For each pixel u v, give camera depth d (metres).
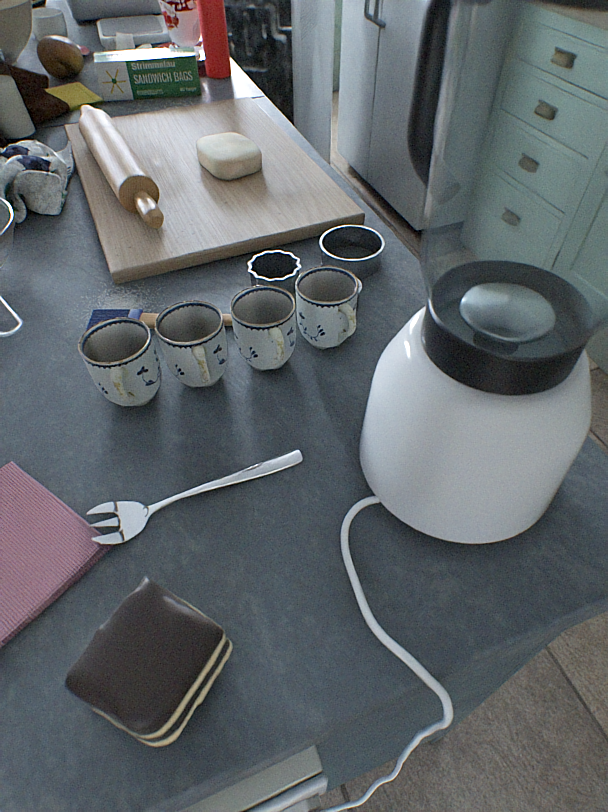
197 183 0.790
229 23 1.953
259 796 0.440
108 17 1.436
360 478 0.459
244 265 0.680
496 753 1.093
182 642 0.319
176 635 0.321
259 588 0.395
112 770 0.323
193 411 0.514
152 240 0.686
